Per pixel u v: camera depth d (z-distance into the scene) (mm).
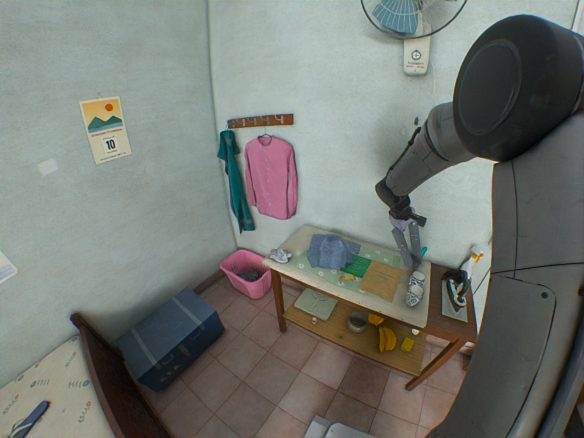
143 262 1309
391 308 831
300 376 1239
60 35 422
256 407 1037
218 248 2005
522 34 58
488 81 96
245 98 1263
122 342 1029
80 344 782
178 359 1126
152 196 1259
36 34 344
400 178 408
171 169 1331
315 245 1261
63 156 668
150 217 1287
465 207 874
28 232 583
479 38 93
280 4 788
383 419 941
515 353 87
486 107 105
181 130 1290
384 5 470
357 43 758
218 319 1423
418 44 594
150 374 926
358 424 933
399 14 450
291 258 1160
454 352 742
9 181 461
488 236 855
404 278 992
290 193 1387
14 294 533
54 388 517
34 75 411
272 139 1247
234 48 1084
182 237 1591
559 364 61
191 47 1054
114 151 918
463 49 538
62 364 634
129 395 803
